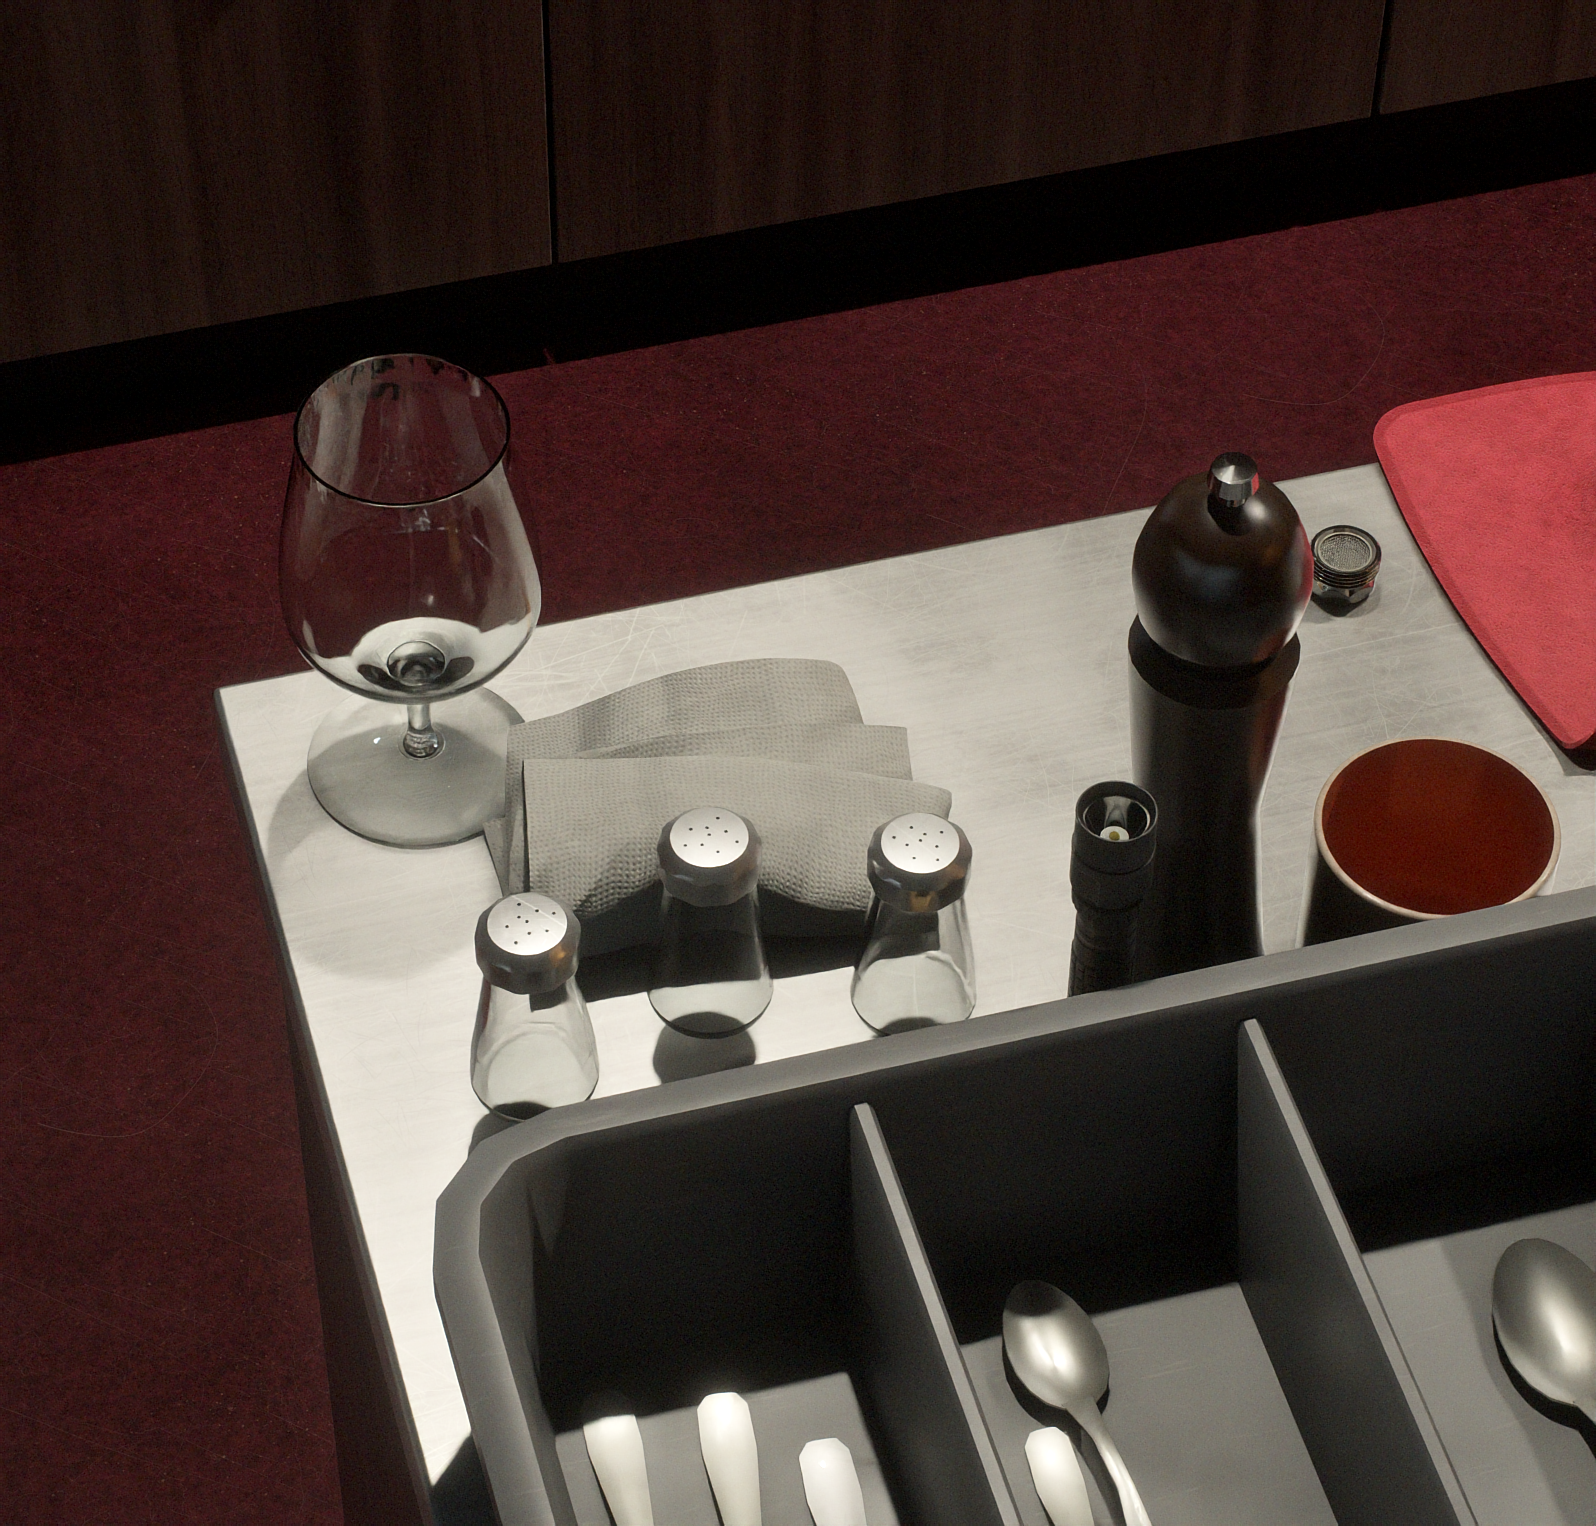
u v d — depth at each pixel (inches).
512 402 120.04
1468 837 62.44
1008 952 62.81
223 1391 100.15
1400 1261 59.36
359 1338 68.27
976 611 66.92
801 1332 58.53
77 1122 104.82
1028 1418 57.75
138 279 114.08
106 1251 102.51
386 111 112.30
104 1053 106.10
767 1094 56.29
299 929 62.96
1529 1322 58.66
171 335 119.37
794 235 122.69
